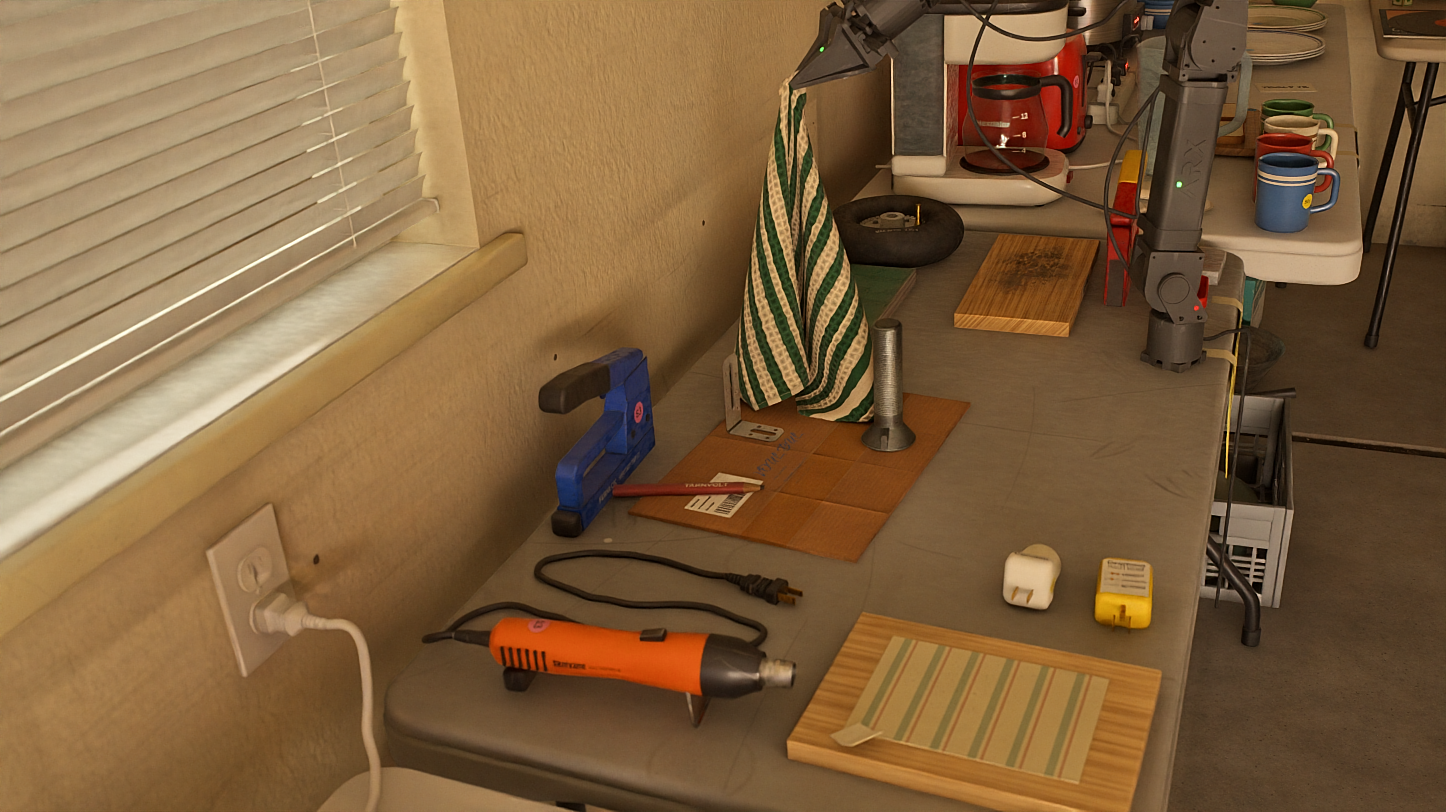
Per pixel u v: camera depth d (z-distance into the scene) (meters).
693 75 1.646
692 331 1.738
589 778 0.991
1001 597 1.138
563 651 1.028
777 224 1.392
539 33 1.297
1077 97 2.236
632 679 1.022
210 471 0.916
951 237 1.838
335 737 1.124
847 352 1.418
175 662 0.939
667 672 1.004
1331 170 1.850
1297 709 2.078
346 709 1.134
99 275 0.898
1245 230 1.894
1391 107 3.667
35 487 0.872
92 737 0.875
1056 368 1.531
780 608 1.146
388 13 1.144
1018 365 1.545
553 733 1.019
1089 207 2.026
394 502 1.165
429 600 1.235
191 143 0.951
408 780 0.982
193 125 0.959
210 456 0.915
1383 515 2.554
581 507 1.275
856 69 1.339
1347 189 2.026
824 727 0.977
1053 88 2.209
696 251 1.720
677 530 1.271
